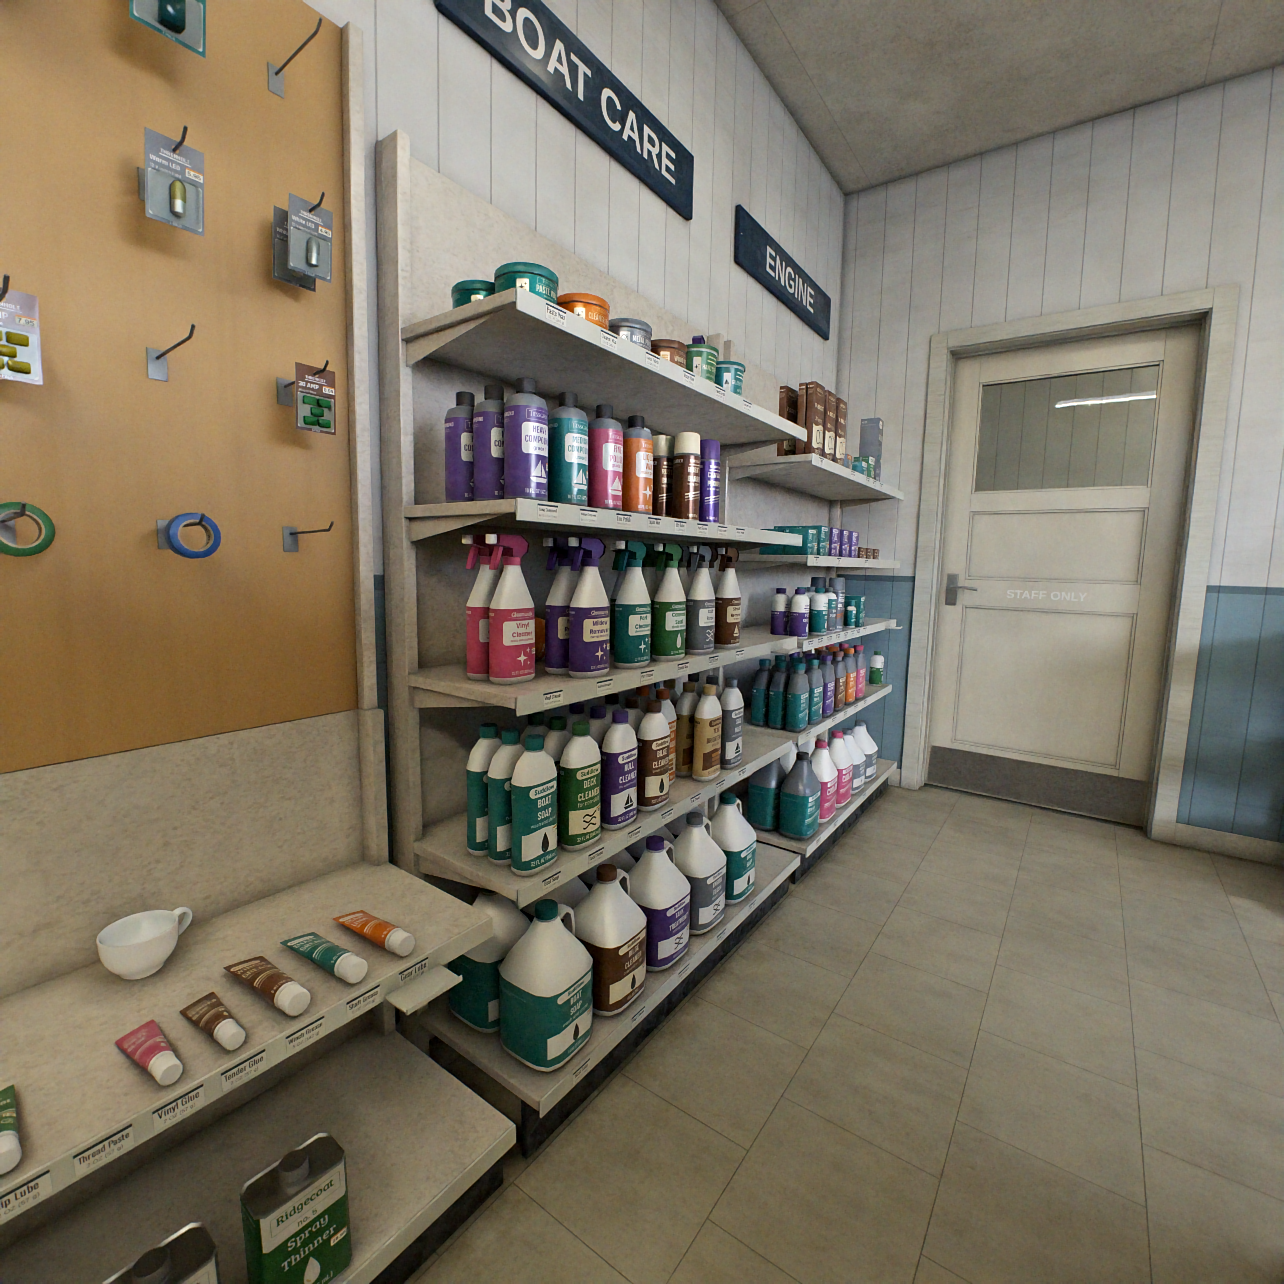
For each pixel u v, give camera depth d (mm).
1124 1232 991
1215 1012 1508
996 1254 960
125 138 813
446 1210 963
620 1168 1099
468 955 1213
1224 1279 917
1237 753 2338
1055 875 2205
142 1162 932
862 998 1557
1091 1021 1479
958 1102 1248
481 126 1297
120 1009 778
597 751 1233
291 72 969
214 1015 746
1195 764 2416
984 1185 1073
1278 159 2126
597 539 1198
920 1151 1139
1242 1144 1147
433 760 1315
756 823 2223
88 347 806
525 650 1131
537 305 978
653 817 1383
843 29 2048
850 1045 1400
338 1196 784
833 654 2453
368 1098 1071
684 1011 1501
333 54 1018
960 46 2098
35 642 790
